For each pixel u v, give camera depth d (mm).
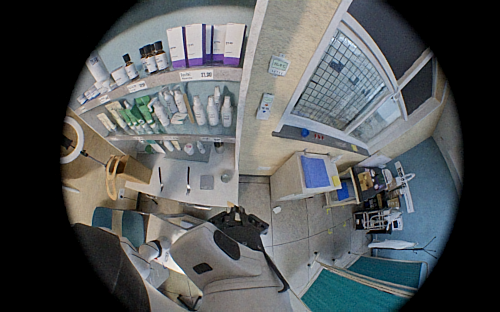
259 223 191
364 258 817
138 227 493
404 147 841
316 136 785
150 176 468
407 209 759
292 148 925
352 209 1780
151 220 437
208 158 662
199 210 1197
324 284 578
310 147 914
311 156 948
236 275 51
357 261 848
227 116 347
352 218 1670
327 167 945
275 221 1385
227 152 717
